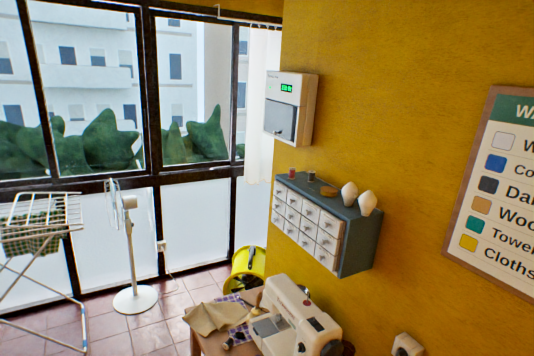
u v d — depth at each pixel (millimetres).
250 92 2618
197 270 3061
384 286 1180
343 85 1231
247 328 1432
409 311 1095
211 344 1342
